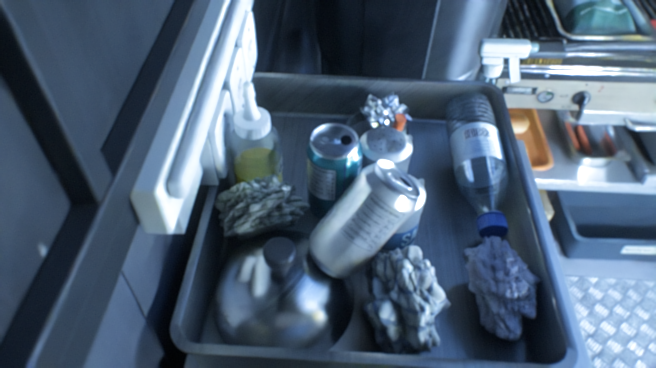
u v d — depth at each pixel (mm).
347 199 510
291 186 600
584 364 540
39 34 273
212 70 518
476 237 645
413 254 537
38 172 311
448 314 574
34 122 297
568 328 491
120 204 375
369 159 612
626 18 1267
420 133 776
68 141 308
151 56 469
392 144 616
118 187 371
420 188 571
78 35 350
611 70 1195
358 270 535
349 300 562
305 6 1379
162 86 449
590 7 1273
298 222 660
